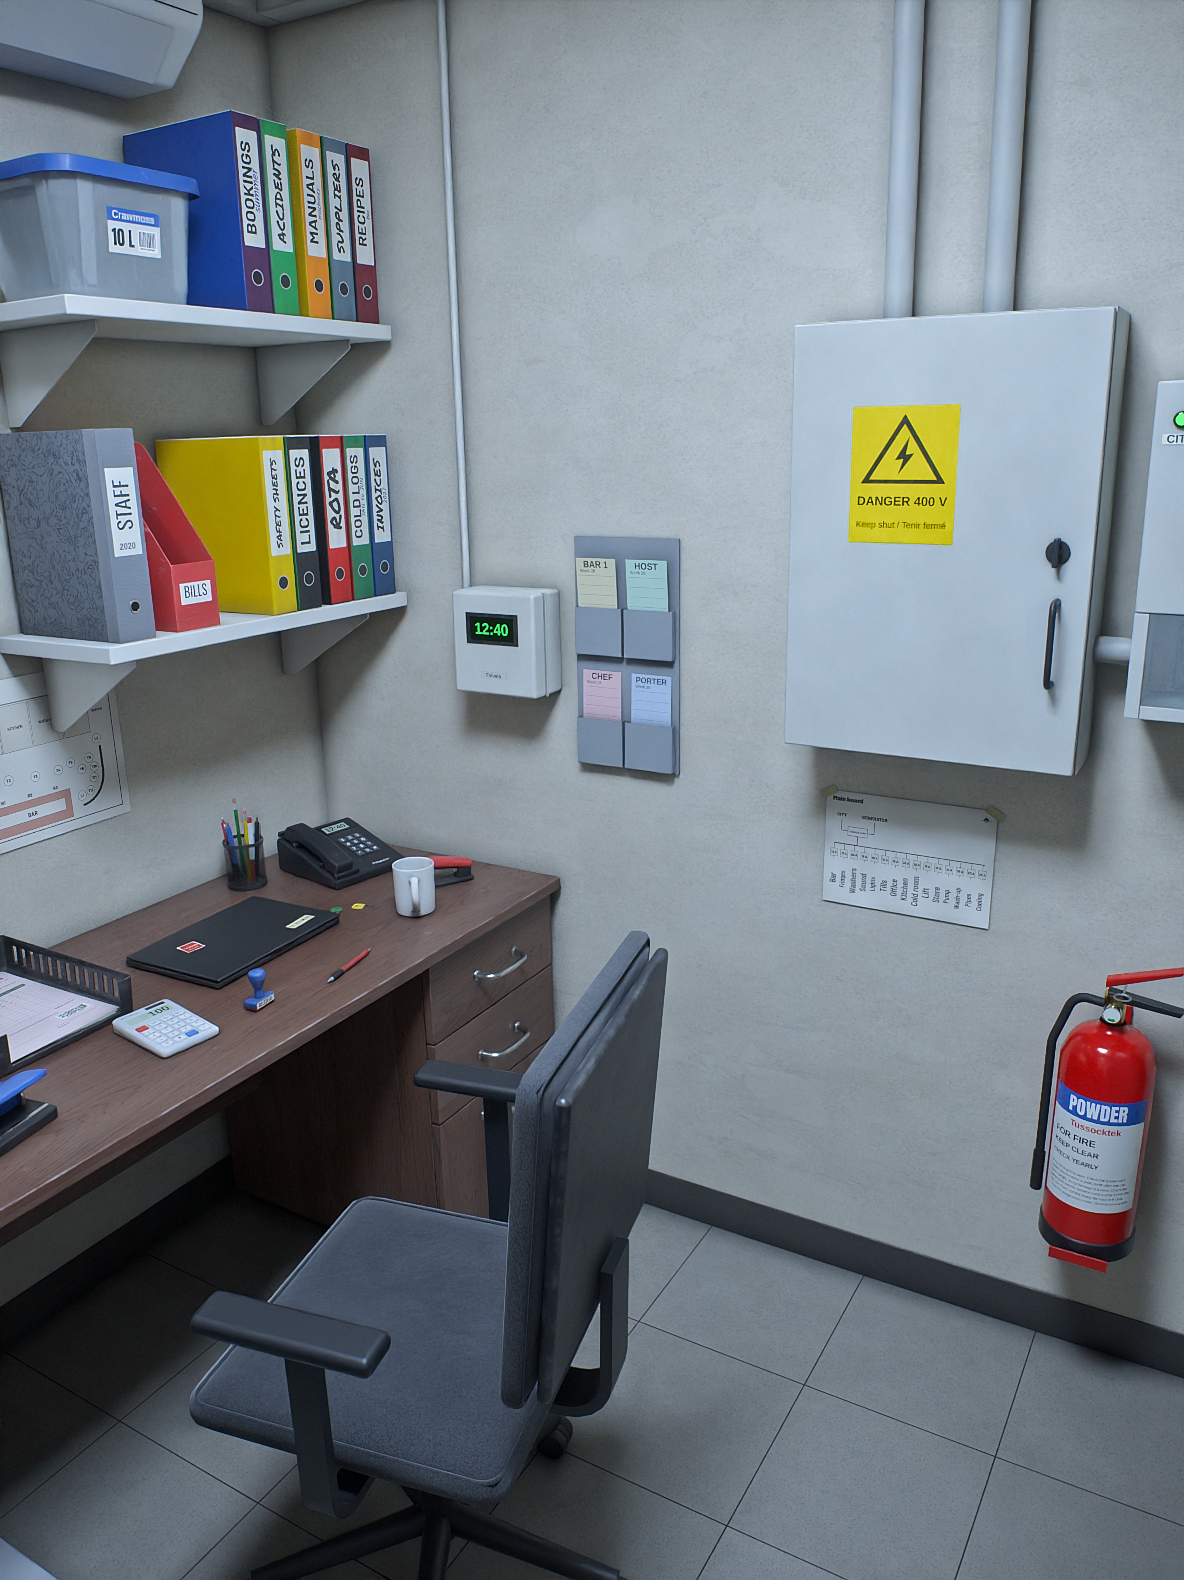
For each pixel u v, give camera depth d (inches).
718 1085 94.29
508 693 89.96
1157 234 64.40
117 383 83.58
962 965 81.26
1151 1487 72.03
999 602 68.35
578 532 87.90
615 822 92.85
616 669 88.99
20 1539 70.01
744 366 78.27
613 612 87.14
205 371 90.13
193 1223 99.62
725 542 82.19
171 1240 97.46
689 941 92.18
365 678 102.23
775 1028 90.23
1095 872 75.08
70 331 71.63
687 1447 76.25
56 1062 68.50
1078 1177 73.78
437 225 87.27
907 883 81.66
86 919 87.28
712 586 83.54
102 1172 83.49
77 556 73.94
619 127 78.33
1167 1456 74.24
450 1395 57.38
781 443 78.35
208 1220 99.99
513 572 91.72
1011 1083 81.61
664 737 87.66
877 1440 76.36
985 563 68.19
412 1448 54.55
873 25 68.88
